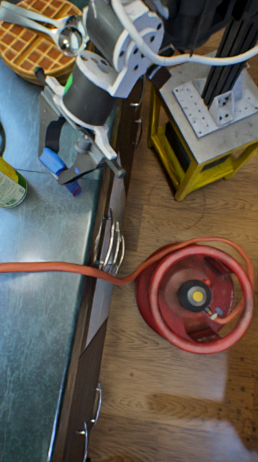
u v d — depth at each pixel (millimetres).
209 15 243
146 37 215
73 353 416
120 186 914
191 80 863
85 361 679
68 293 415
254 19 533
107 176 512
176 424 1102
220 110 825
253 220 1256
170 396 1121
